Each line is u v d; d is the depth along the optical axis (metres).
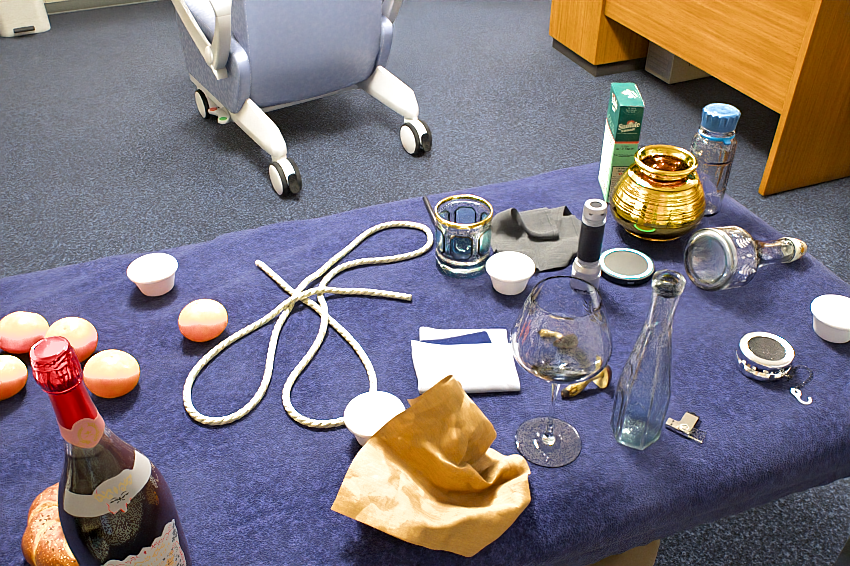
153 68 3.514
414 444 0.781
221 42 2.400
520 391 0.919
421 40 3.761
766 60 2.378
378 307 1.053
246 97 2.587
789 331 1.000
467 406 0.767
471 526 0.728
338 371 0.953
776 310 1.035
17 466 0.837
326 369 0.956
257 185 2.626
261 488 0.810
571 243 1.146
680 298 1.059
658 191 1.103
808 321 1.015
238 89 2.538
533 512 0.781
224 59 2.487
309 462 0.838
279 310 1.029
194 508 0.791
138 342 1.002
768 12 2.328
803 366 0.946
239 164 2.750
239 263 1.142
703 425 0.869
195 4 2.719
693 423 0.862
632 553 0.910
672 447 0.844
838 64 2.278
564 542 0.773
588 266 1.038
